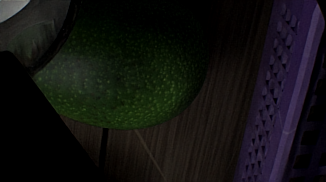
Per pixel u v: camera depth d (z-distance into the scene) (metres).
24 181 0.079
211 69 0.380
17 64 0.089
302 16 0.283
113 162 0.401
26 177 0.080
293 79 0.293
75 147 0.097
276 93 0.344
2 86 0.083
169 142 0.403
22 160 0.080
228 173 0.429
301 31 0.284
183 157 0.412
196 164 0.418
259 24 0.370
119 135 0.391
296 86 0.291
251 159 0.382
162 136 0.399
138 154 0.402
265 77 0.366
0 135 0.078
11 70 0.087
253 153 0.379
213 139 0.410
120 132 0.390
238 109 0.401
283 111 0.305
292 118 0.300
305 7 0.280
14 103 0.084
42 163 0.085
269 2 0.364
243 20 0.366
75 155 0.096
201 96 0.389
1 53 0.086
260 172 0.358
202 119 0.399
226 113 0.401
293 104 0.296
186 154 0.411
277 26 0.348
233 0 0.358
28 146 0.083
